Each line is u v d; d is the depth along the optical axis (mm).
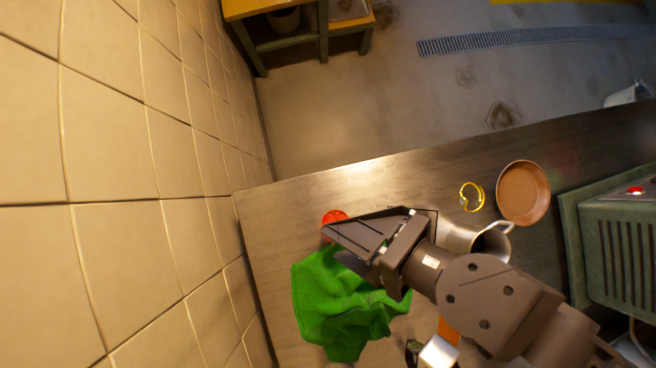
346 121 1391
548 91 1400
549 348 168
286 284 532
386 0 1418
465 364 524
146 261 298
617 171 540
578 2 1427
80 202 223
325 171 540
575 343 159
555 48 1411
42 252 168
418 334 527
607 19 1424
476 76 1402
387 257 249
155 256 318
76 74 236
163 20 459
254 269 533
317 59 1404
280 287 531
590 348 155
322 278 509
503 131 543
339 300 525
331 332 488
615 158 542
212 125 637
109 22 297
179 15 540
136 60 355
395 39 1409
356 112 1393
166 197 378
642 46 1419
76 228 209
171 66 470
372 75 1401
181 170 441
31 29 177
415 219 270
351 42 1408
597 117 545
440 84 1399
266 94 1397
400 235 262
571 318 172
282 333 528
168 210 375
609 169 541
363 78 1400
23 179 164
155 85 403
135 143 327
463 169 540
